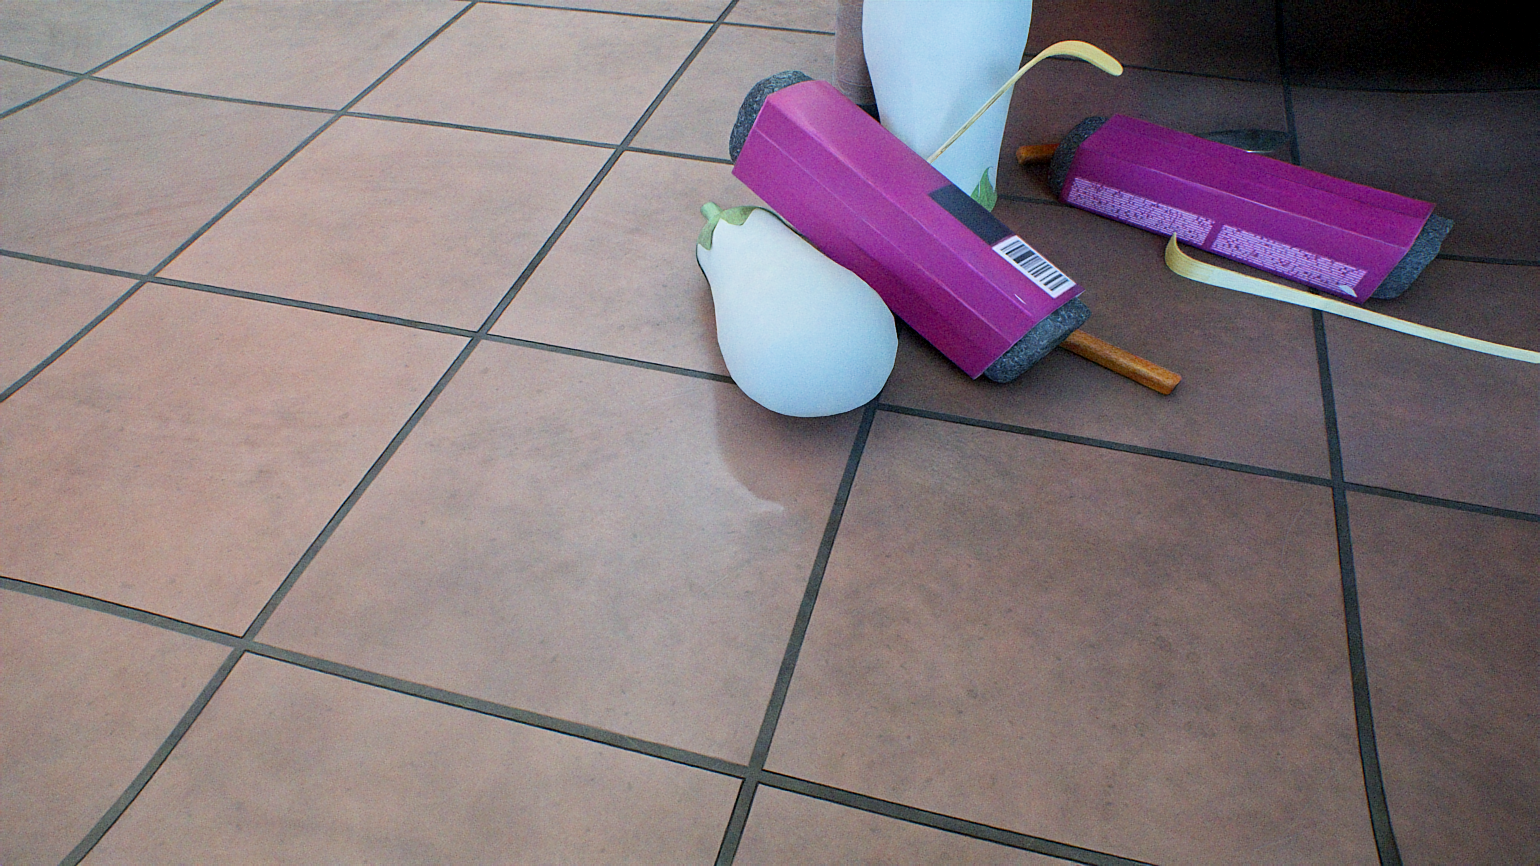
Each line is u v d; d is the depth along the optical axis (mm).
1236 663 325
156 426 411
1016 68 406
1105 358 416
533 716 317
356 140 569
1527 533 360
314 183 538
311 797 299
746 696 320
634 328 449
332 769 305
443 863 285
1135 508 371
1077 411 407
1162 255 479
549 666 329
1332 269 443
